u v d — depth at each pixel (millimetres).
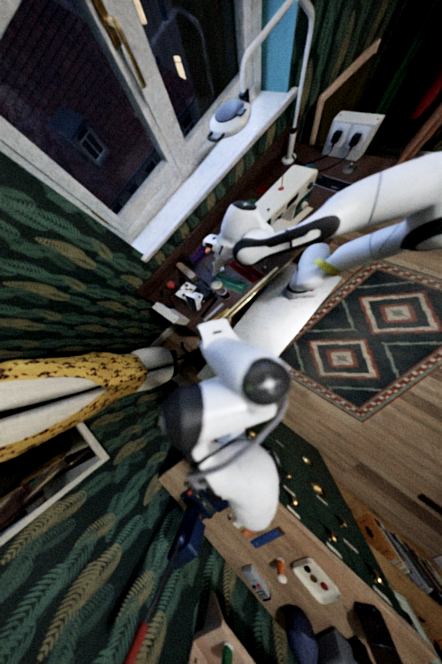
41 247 527
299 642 472
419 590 757
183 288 904
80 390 487
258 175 857
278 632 542
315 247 569
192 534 510
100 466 673
